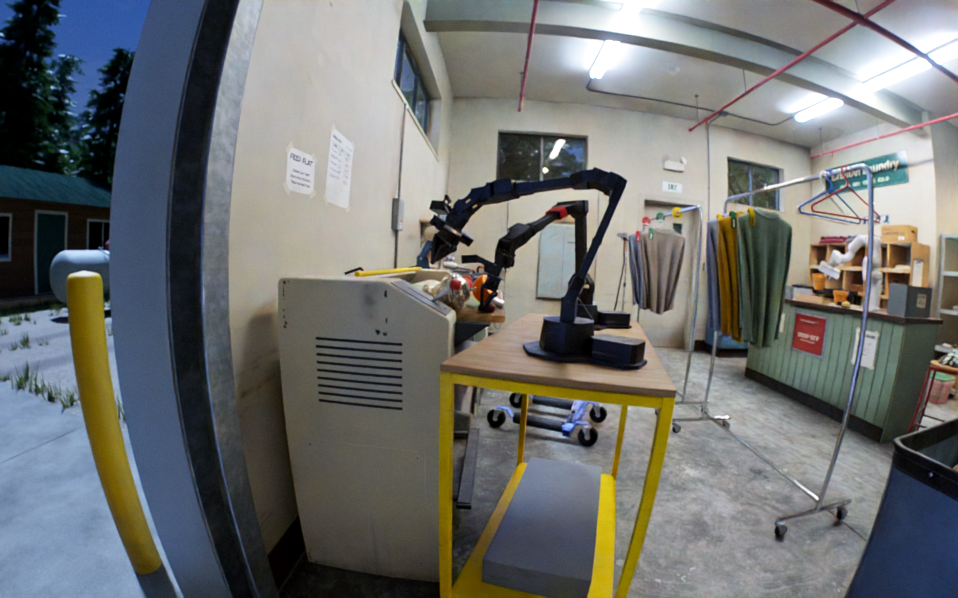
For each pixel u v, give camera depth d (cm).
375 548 100.9
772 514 131.5
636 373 73.8
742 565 104.7
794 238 466.4
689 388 323.9
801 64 245.5
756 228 171.5
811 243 465.1
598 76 358.3
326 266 139.4
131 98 56.1
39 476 98.2
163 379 62.2
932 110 227.9
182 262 63.9
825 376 241.4
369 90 163.9
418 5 228.0
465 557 120.7
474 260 109.1
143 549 80.0
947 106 207.0
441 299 111.8
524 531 105.3
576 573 86.3
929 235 255.9
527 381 71.4
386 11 167.2
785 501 139.1
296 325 94.1
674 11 237.0
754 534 120.8
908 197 281.3
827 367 240.3
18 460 100.1
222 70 56.0
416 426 96.1
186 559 67.7
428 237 239.8
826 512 123.3
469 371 74.8
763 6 199.1
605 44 300.7
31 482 92.0
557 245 471.7
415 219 294.8
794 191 458.9
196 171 64.8
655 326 500.3
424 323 93.2
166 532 67.0
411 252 288.4
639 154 462.0
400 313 93.1
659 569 110.5
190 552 67.3
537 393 71.1
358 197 167.7
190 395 66.5
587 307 127.3
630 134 459.4
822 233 439.9
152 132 56.9
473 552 108.6
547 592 87.3
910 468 53.8
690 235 486.1
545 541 100.4
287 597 89.7
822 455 175.9
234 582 71.3
